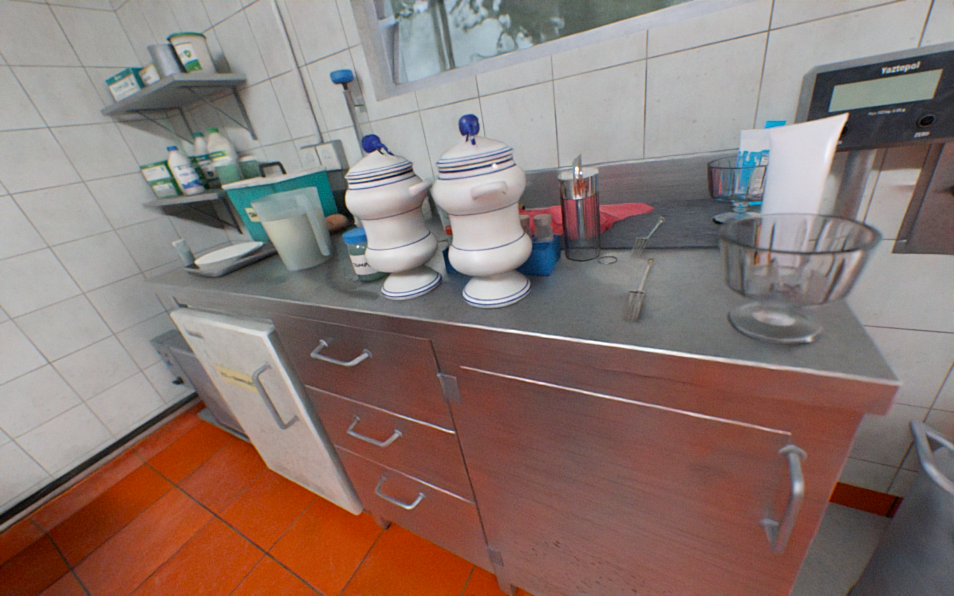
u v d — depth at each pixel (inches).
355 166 20.69
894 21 22.35
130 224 60.32
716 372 13.94
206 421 68.01
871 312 29.73
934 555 20.28
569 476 21.70
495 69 36.57
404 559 42.11
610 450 19.07
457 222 18.81
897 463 34.24
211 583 43.52
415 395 25.62
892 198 26.04
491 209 17.73
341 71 39.44
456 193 17.23
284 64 46.16
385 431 30.51
